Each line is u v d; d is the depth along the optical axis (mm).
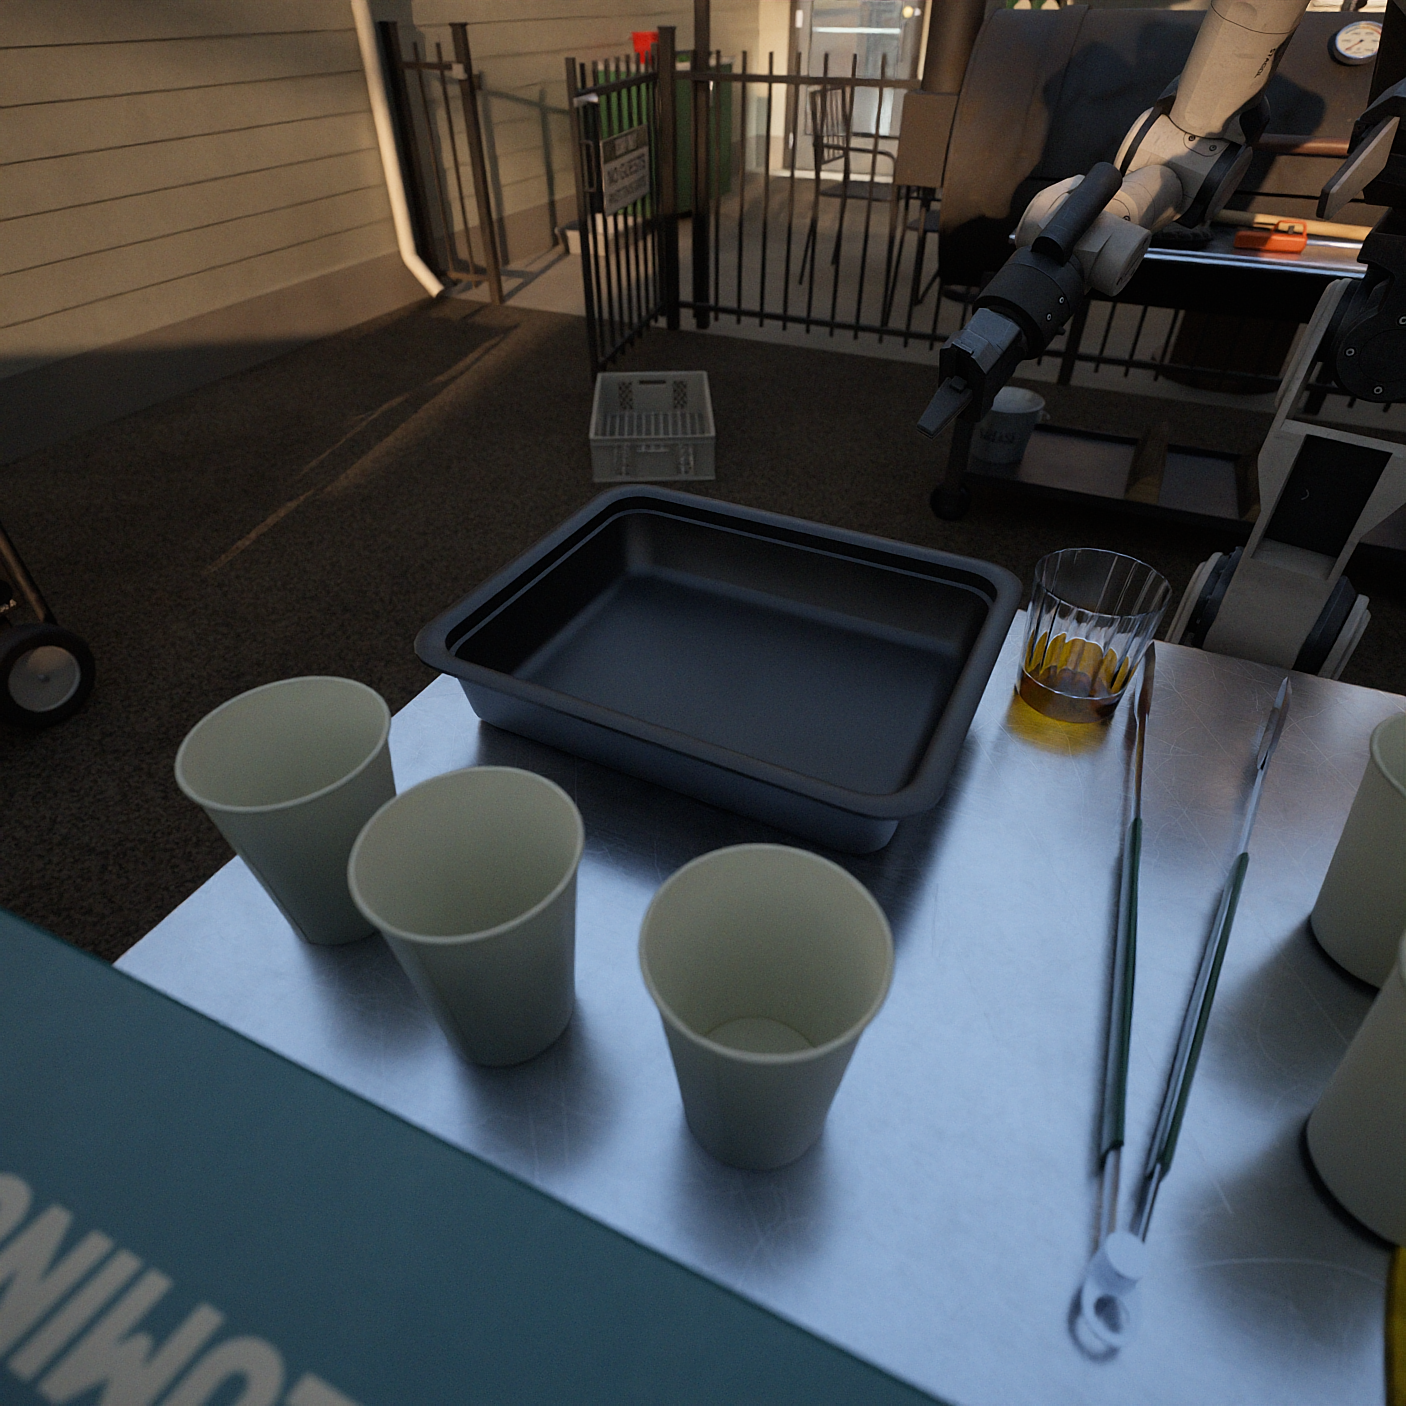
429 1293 205
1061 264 865
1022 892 463
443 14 4204
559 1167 356
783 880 349
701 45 3476
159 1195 222
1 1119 237
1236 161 977
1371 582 2400
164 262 3311
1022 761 541
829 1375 193
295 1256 211
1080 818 504
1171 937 441
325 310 4029
